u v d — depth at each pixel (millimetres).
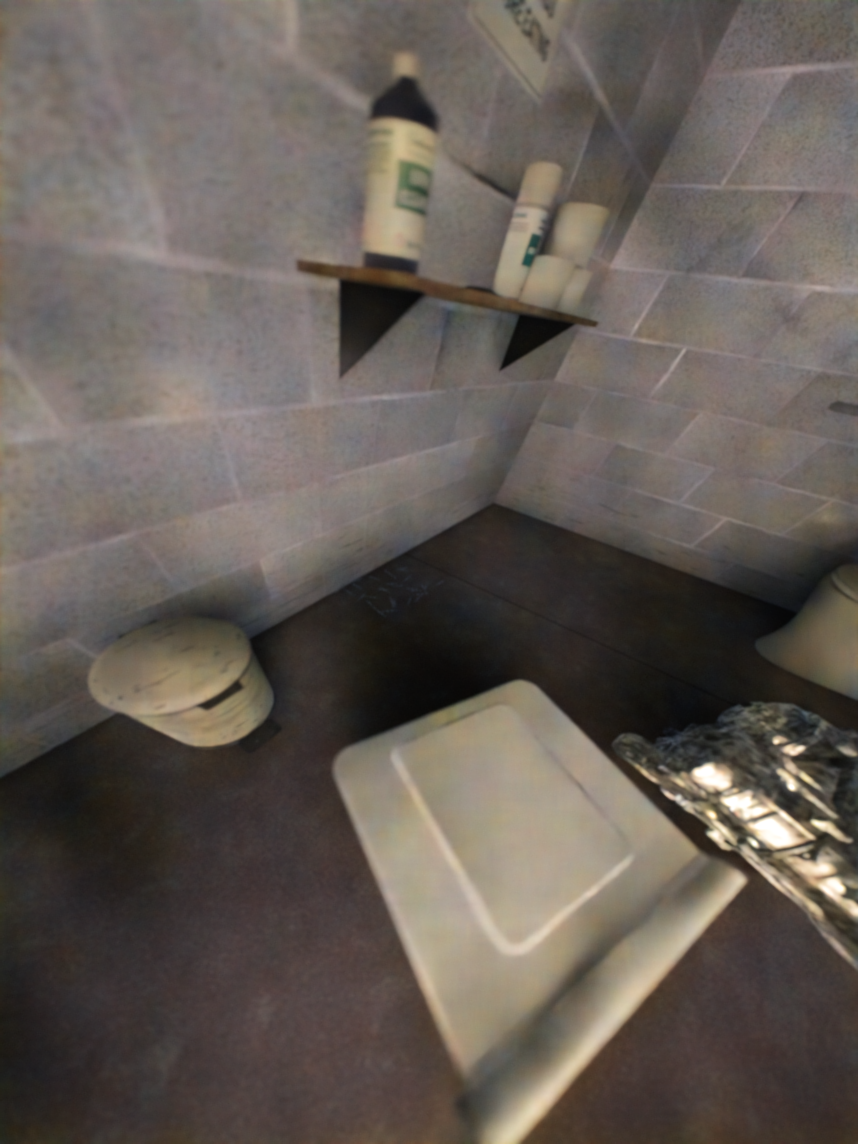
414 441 1001
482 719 539
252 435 610
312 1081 479
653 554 1734
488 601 1335
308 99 388
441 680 1023
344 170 455
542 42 530
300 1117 457
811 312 1015
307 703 912
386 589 1300
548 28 523
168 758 768
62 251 334
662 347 1233
